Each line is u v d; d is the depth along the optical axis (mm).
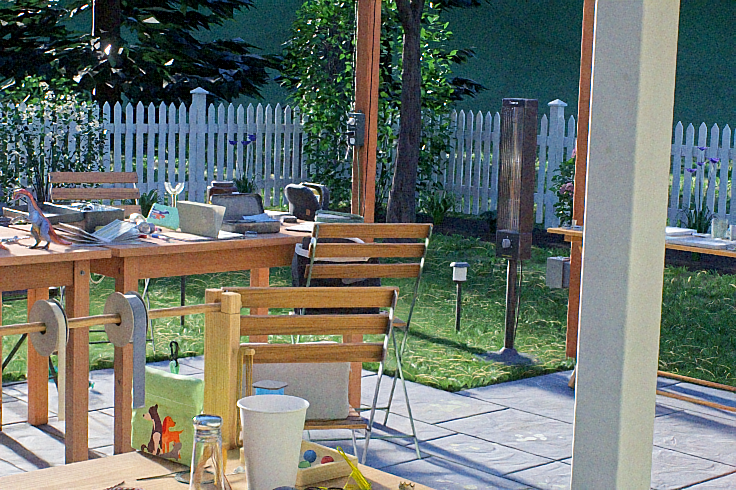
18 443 4810
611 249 2711
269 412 1654
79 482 1728
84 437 4508
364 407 5503
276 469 1676
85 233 4553
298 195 5480
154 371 1842
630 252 2680
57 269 4377
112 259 4604
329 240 4936
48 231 4387
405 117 10567
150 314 1811
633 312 2708
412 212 10624
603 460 2757
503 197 6420
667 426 5355
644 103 2654
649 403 2781
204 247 4693
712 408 5683
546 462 4790
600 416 2756
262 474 1678
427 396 5731
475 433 5151
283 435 1668
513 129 6408
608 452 2747
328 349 3307
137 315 1766
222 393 1896
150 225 4871
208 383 1919
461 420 5343
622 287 2697
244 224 4953
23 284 4300
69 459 4506
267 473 1676
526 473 4646
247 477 1698
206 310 1874
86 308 4458
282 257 5012
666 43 2681
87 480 1738
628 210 2675
